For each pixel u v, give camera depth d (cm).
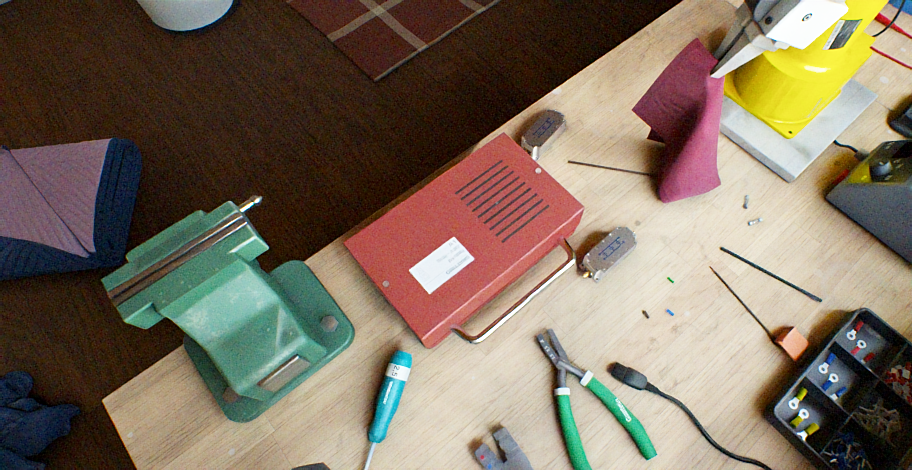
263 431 47.6
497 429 47.9
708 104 48.9
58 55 185.9
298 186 162.3
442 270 48.4
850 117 63.2
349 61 186.5
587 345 51.6
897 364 50.7
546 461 46.7
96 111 174.7
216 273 41.2
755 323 52.8
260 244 43.9
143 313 40.1
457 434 47.7
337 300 53.4
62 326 141.1
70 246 137.4
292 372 45.9
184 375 49.8
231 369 43.0
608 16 198.8
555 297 53.9
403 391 49.4
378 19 195.6
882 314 53.5
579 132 63.7
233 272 42.6
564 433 46.9
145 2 179.3
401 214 51.1
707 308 53.5
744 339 52.1
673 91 51.8
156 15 184.3
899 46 71.1
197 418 48.0
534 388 49.6
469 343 48.4
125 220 153.7
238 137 170.6
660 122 57.0
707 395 49.5
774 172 61.3
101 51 187.1
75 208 142.0
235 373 42.9
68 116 173.6
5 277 141.5
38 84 179.7
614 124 64.3
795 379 48.4
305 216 157.5
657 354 51.3
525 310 53.2
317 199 160.3
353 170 165.3
